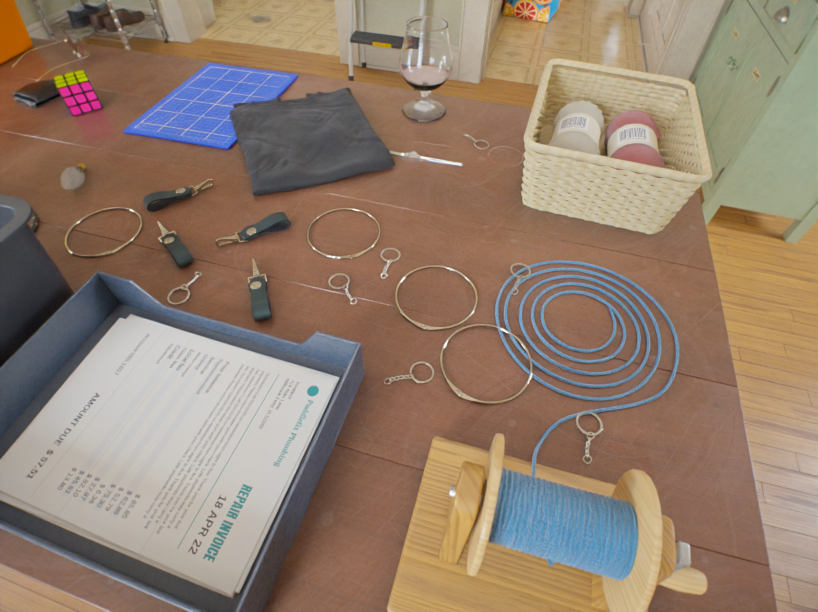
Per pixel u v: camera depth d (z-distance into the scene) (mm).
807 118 1458
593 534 279
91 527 397
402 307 578
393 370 519
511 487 295
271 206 700
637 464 455
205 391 487
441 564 365
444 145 820
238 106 873
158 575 379
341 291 593
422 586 355
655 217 650
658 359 532
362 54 2624
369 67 2712
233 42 2934
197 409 473
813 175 1586
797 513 1134
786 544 1087
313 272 613
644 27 3125
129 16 2675
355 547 402
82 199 703
